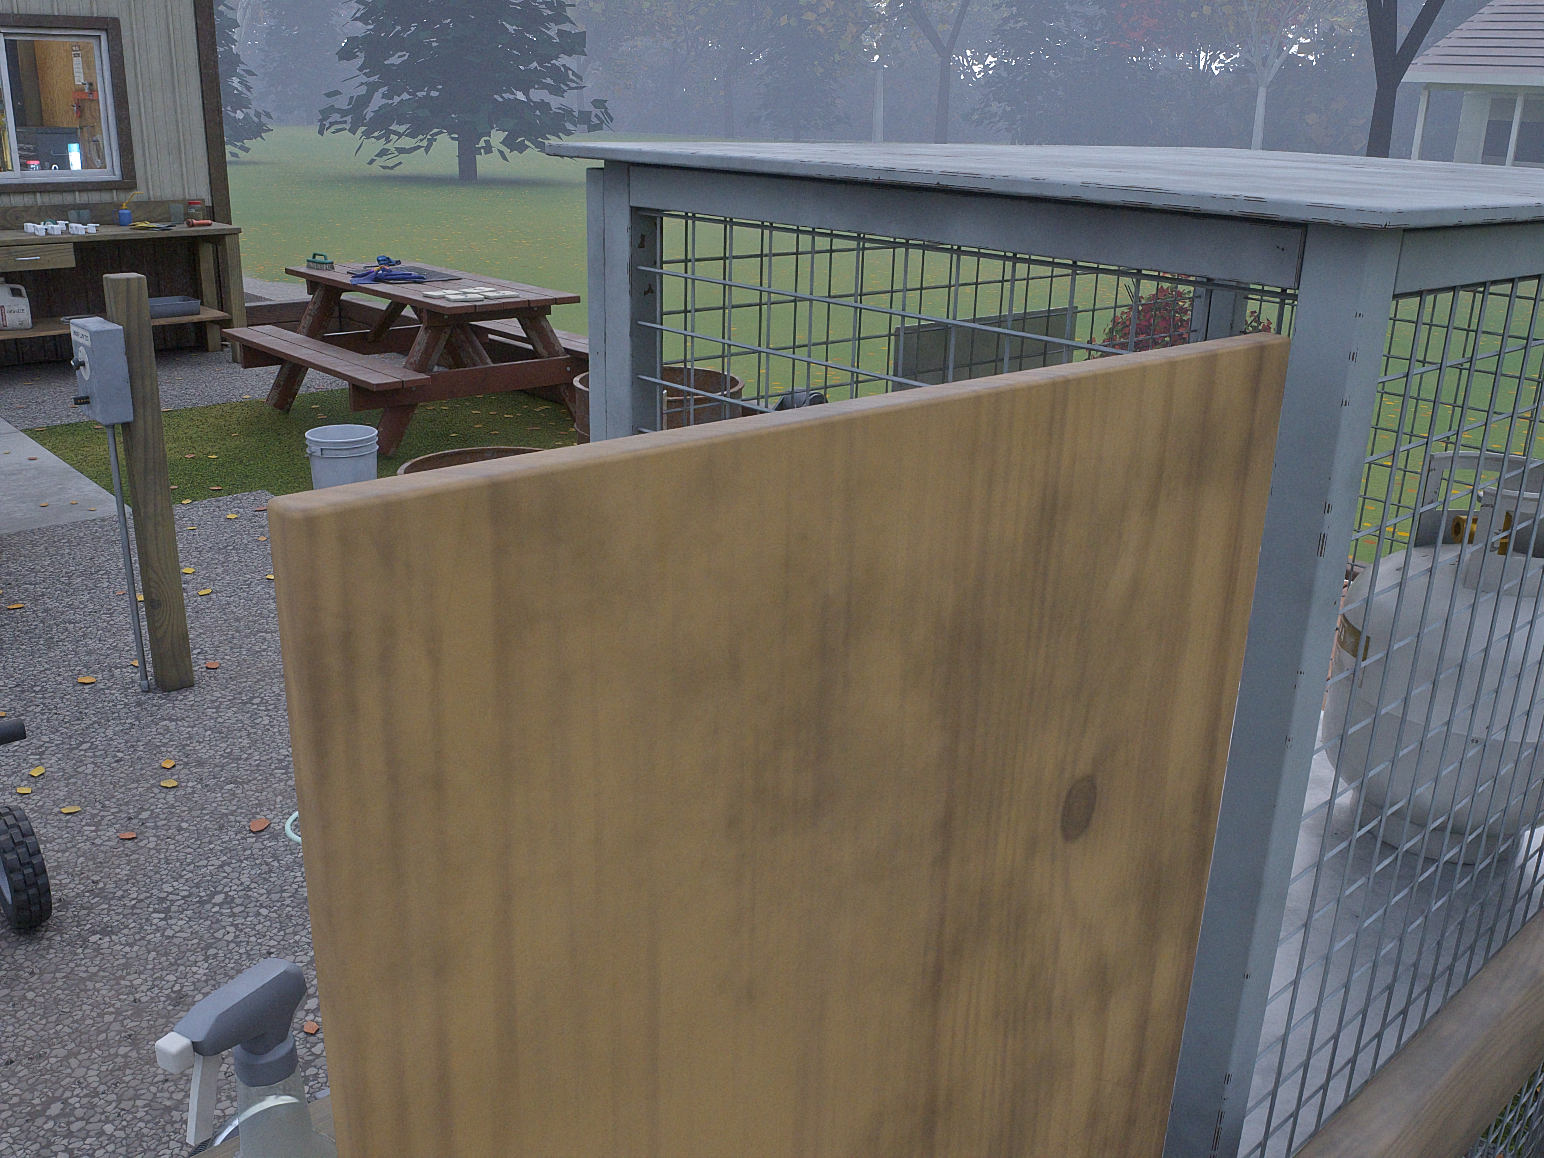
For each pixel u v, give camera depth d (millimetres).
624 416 1281
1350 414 767
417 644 416
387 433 6463
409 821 431
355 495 393
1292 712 825
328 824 411
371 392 6308
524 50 29321
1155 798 772
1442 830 1583
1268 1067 1250
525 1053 492
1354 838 978
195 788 3402
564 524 441
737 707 519
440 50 26204
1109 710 710
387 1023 446
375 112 28259
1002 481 594
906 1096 677
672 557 477
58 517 5499
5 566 4923
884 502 545
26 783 3392
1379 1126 885
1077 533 645
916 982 655
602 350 1293
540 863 473
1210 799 821
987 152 1322
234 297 8565
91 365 3537
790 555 516
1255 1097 1211
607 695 473
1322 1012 1330
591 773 478
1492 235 840
